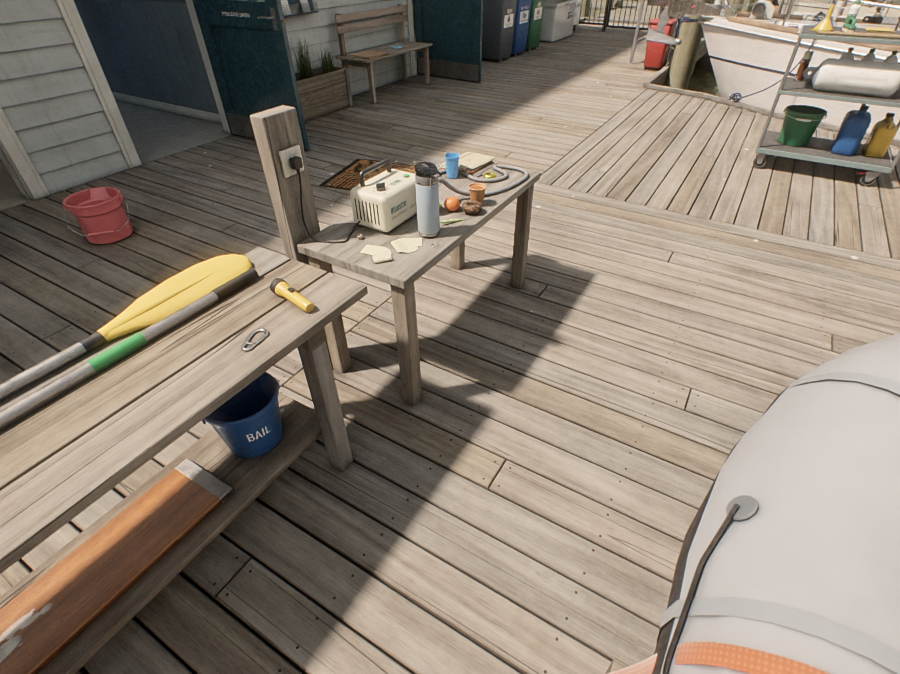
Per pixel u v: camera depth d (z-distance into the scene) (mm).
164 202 3503
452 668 1265
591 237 3087
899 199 3532
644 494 1659
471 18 5989
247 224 3232
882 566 753
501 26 7132
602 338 2309
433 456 1782
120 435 1021
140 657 1285
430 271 2774
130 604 1202
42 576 1233
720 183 3769
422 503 1633
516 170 2289
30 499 905
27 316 2446
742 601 759
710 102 5628
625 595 1405
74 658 1112
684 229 3173
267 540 1535
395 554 1498
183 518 1356
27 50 3262
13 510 887
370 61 5291
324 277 1497
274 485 1688
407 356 1804
